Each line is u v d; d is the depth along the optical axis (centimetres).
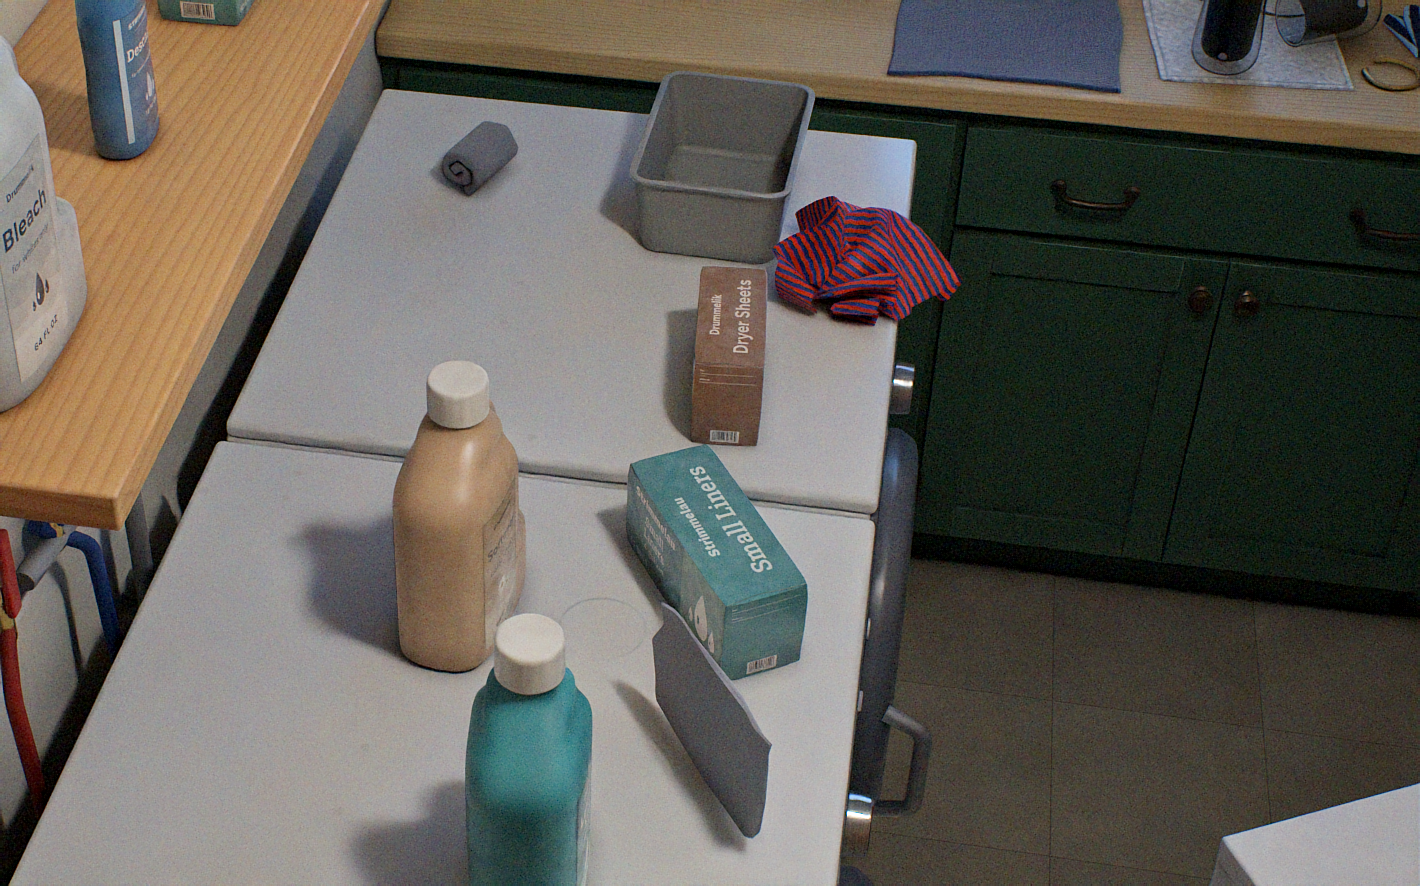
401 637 203.5
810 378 237.0
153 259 162.3
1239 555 338.3
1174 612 352.0
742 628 198.6
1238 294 310.4
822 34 307.9
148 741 197.1
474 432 193.6
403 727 198.3
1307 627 349.4
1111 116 295.8
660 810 190.8
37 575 198.3
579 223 259.7
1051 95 295.7
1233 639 347.3
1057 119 297.6
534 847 170.0
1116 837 316.7
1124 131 300.5
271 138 175.1
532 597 211.1
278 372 238.0
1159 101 294.1
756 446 228.3
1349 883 190.8
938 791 323.4
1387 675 341.3
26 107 142.7
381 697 201.1
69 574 214.8
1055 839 316.5
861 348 241.0
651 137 256.9
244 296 262.4
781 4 314.5
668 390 235.5
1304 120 291.1
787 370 238.1
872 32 308.4
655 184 247.7
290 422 231.5
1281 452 326.3
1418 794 198.5
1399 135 289.8
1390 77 298.7
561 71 307.2
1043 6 313.2
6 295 143.7
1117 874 311.6
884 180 266.6
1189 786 324.1
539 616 169.7
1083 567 357.5
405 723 198.7
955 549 360.2
